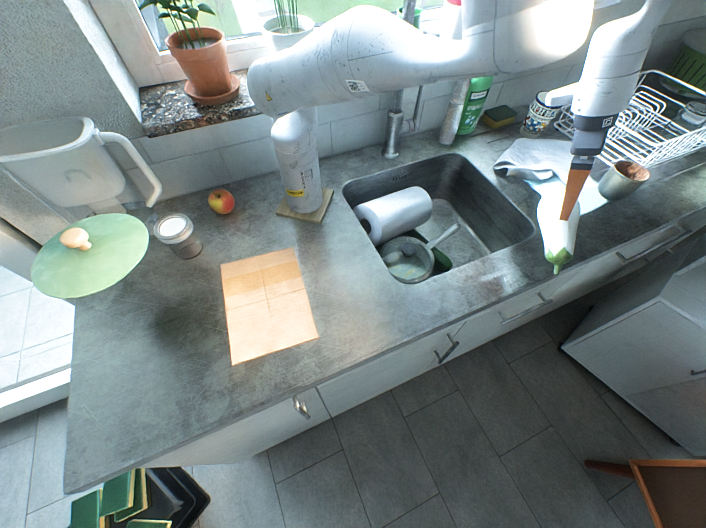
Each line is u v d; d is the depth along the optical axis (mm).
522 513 1154
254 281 646
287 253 688
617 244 722
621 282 1735
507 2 205
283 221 747
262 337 577
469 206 950
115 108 596
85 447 478
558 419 1336
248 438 851
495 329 1199
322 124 802
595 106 454
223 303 621
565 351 1453
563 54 223
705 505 823
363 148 914
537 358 1485
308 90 415
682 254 1136
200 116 652
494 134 974
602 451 1271
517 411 1351
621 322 1149
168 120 641
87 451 475
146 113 655
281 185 819
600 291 1700
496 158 906
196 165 746
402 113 791
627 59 407
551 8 200
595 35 421
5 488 1173
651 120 990
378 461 1240
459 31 803
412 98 854
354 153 900
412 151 910
